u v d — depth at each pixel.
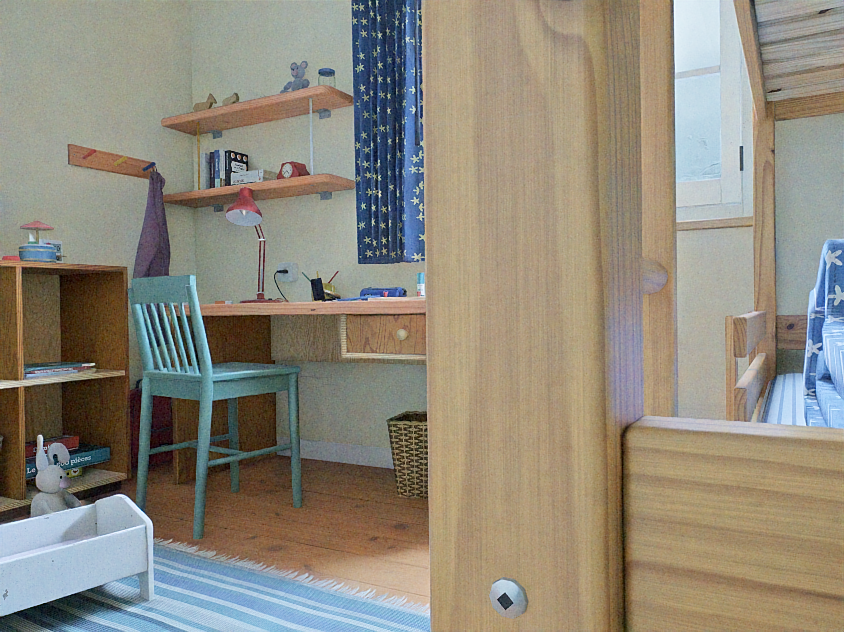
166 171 3.034
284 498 2.255
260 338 2.842
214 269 3.117
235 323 2.715
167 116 3.041
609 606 0.186
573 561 0.186
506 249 0.195
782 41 1.516
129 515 1.507
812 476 0.171
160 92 3.008
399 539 1.839
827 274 0.837
